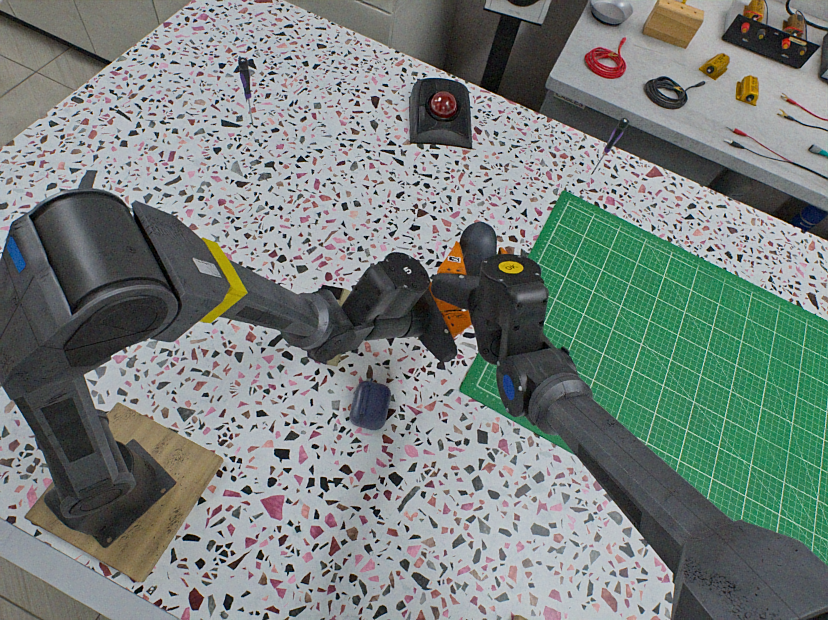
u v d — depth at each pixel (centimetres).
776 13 139.2
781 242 99.3
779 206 191.5
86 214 30.7
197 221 82.5
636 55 121.0
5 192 79.9
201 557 61.1
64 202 30.7
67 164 83.9
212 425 68.3
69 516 49.1
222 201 84.9
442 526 66.6
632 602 65.7
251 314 42.4
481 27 186.4
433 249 86.6
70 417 38.6
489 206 92.8
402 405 73.3
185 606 58.7
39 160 83.5
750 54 128.2
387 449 70.1
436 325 66.2
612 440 38.6
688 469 74.8
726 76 122.3
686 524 31.2
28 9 189.2
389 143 96.4
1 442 63.7
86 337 29.8
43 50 202.7
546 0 139.7
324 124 96.2
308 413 70.8
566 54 117.2
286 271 80.6
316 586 61.5
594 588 65.8
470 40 192.0
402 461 69.7
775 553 29.2
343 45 107.3
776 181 109.7
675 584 31.0
